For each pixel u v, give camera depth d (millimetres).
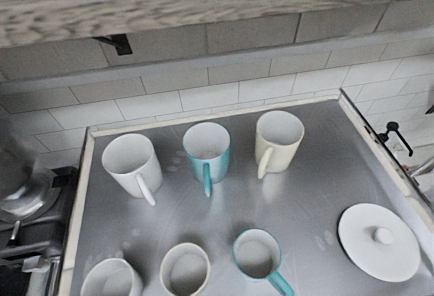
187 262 364
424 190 969
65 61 470
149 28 218
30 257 525
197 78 554
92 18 202
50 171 578
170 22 218
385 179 450
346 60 601
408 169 954
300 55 560
